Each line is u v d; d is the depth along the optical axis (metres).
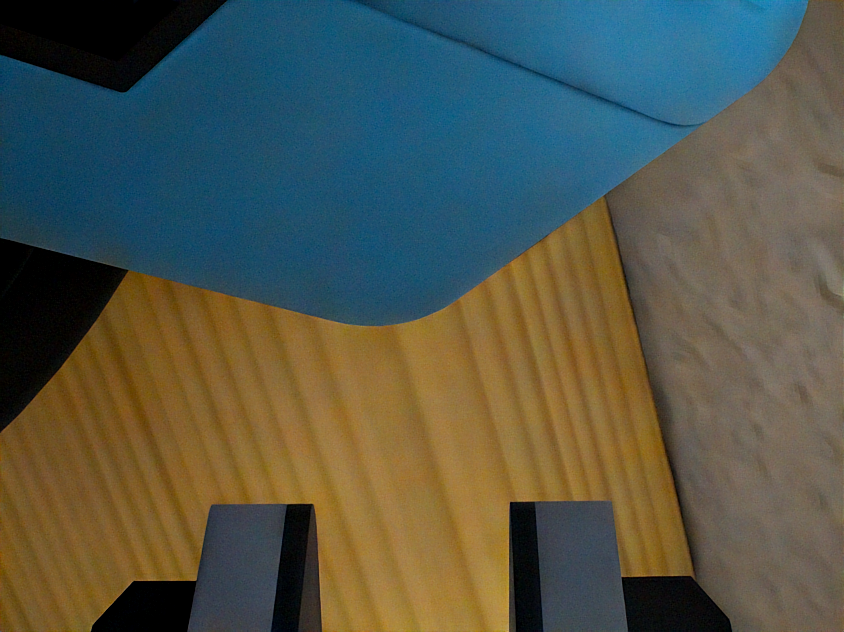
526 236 0.130
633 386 0.287
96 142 0.110
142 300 0.232
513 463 0.276
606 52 0.114
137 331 0.233
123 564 0.239
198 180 0.116
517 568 0.133
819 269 0.257
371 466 0.260
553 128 0.120
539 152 0.121
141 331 0.233
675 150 0.266
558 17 0.111
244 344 0.243
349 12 0.106
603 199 0.276
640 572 0.298
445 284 0.132
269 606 0.130
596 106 0.119
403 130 0.116
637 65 0.116
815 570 0.291
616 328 0.282
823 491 0.280
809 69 0.240
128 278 0.230
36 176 0.112
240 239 0.122
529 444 0.277
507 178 0.123
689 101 0.120
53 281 0.147
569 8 0.110
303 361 0.249
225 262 0.124
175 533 0.243
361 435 0.258
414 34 0.109
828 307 0.259
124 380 0.233
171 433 0.239
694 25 0.115
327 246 0.125
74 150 0.111
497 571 0.279
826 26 0.234
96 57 0.104
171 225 0.119
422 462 0.265
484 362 0.268
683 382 0.291
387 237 0.126
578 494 0.286
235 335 0.242
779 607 0.302
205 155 0.114
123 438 0.235
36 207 0.114
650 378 0.297
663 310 0.286
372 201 0.122
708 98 0.121
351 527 0.260
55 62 0.104
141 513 0.239
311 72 0.110
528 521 0.138
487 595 0.279
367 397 0.257
